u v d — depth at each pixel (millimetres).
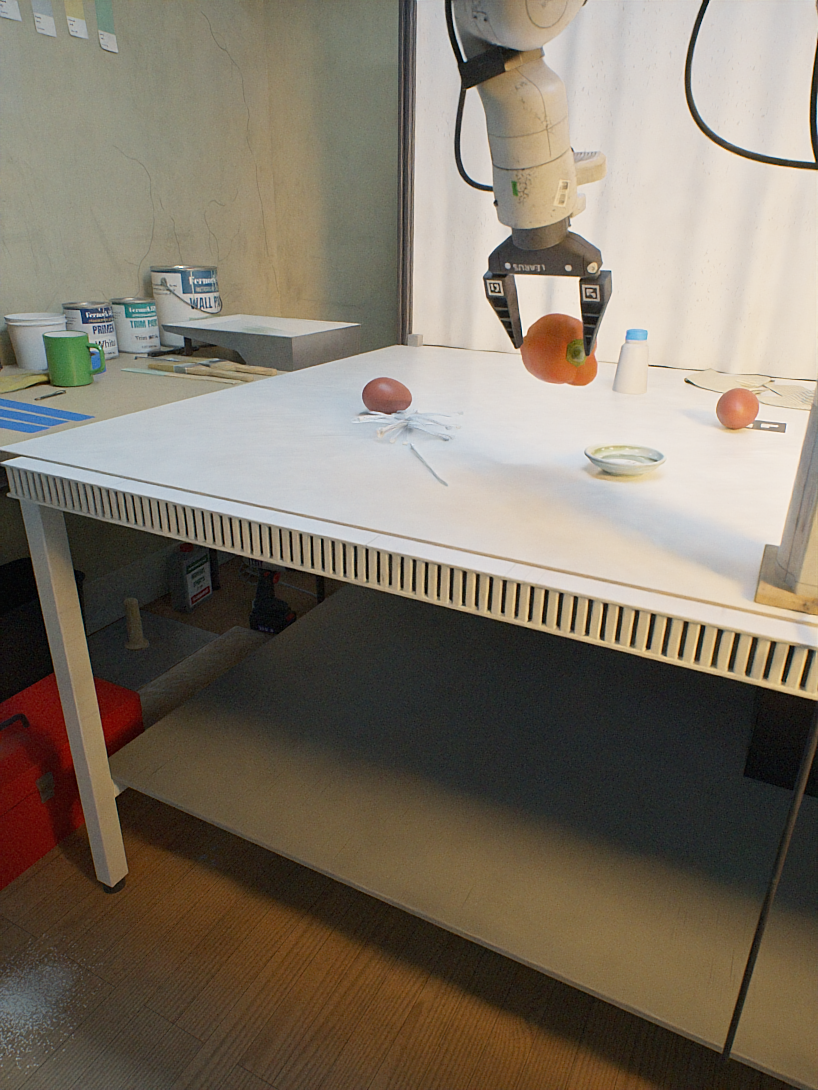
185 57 1945
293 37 2146
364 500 790
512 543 689
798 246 1422
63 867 1290
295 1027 1040
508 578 631
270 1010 1061
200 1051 1007
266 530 741
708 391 1364
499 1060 1003
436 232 1745
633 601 592
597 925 935
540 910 954
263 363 1659
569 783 1174
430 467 888
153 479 843
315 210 2301
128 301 1775
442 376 1456
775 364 1509
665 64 1418
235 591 2269
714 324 1541
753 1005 841
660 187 1497
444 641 1570
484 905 959
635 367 1312
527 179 639
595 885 992
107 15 1725
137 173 1883
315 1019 1051
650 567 645
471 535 706
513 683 1429
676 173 1477
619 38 1437
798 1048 798
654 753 1245
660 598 598
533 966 888
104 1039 1020
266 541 746
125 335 1807
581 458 950
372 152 2153
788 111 1351
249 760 1211
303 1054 1006
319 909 1220
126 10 1767
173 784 1156
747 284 1471
